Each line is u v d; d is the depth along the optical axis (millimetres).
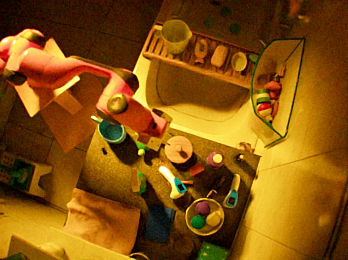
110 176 1406
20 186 1965
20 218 1461
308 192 744
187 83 2183
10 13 2492
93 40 2409
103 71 1027
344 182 565
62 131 2251
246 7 2314
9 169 1936
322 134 775
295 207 796
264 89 1374
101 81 2338
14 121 2282
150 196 1387
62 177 2195
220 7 2314
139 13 2454
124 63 2365
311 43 1109
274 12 1867
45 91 1622
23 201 1907
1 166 1925
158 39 1802
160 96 1937
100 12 2463
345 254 451
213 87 2180
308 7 1274
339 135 662
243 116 1733
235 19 2292
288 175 957
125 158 1422
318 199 667
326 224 577
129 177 1405
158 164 1416
